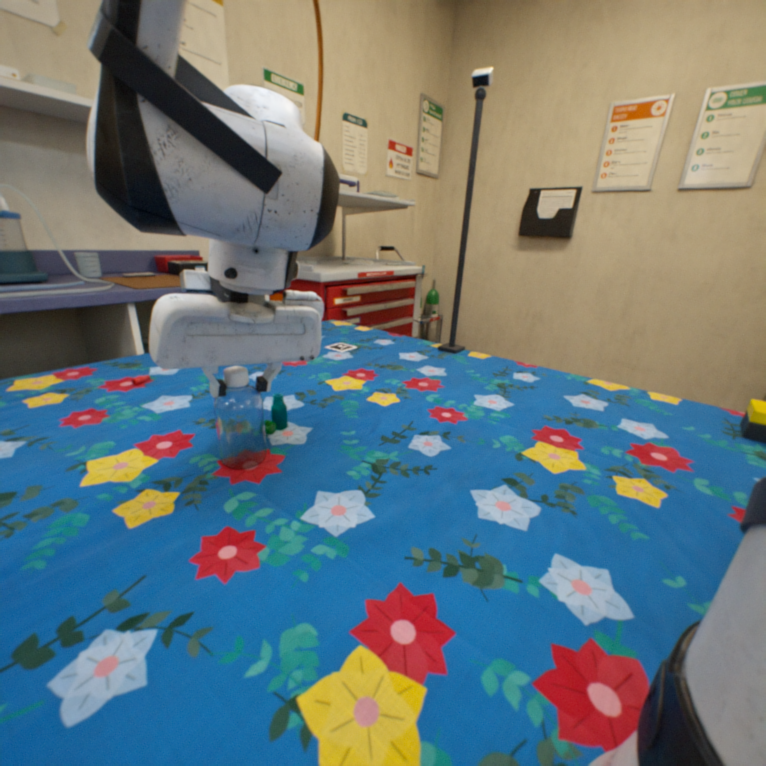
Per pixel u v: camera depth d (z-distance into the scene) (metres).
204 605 0.325
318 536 0.405
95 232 1.363
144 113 0.239
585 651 0.302
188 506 0.440
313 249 2.159
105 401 0.692
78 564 0.359
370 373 0.895
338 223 2.256
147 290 1.075
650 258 2.289
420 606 0.333
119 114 0.234
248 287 0.412
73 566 0.356
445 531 0.420
